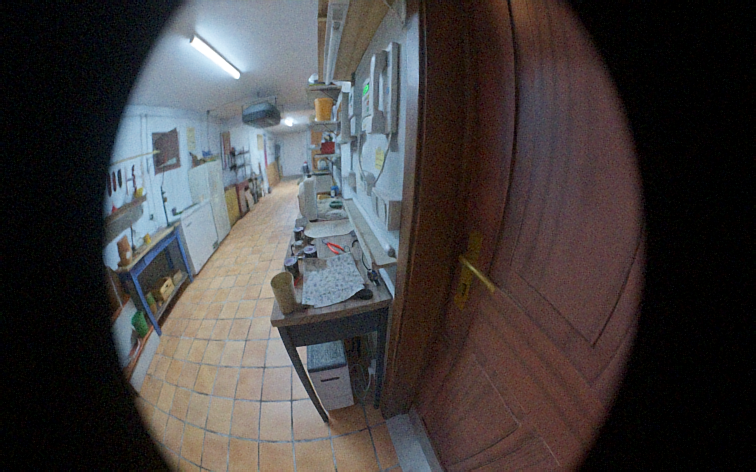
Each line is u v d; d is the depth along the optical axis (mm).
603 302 78
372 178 635
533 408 173
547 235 195
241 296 1599
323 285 564
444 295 481
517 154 241
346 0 249
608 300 68
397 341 525
